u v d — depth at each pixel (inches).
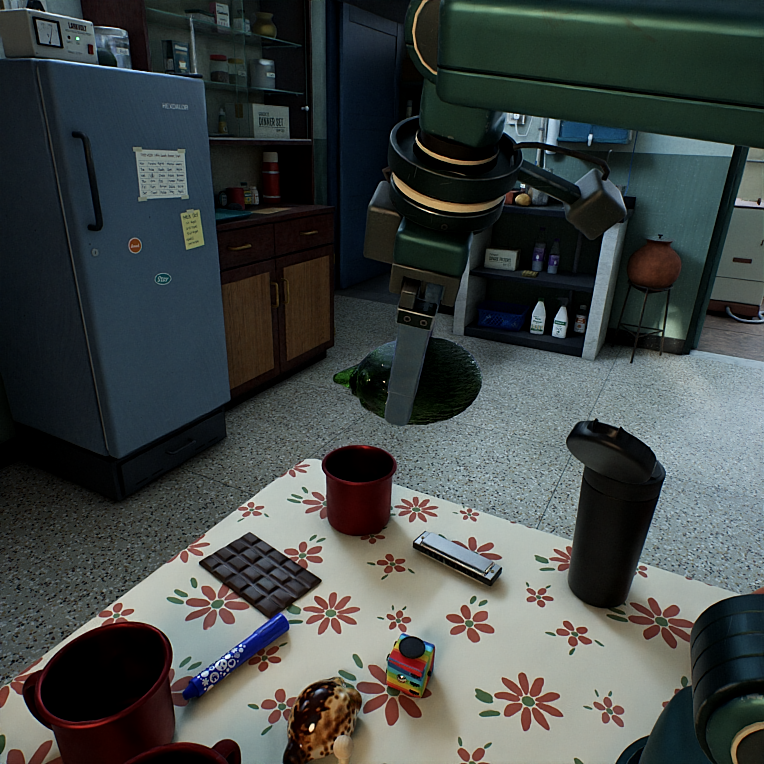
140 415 75.68
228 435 96.44
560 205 136.67
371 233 12.98
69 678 17.11
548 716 18.84
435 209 11.60
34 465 85.96
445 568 25.15
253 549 25.69
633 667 20.72
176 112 70.71
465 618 22.57
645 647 21.56
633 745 13.92
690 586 24.63
